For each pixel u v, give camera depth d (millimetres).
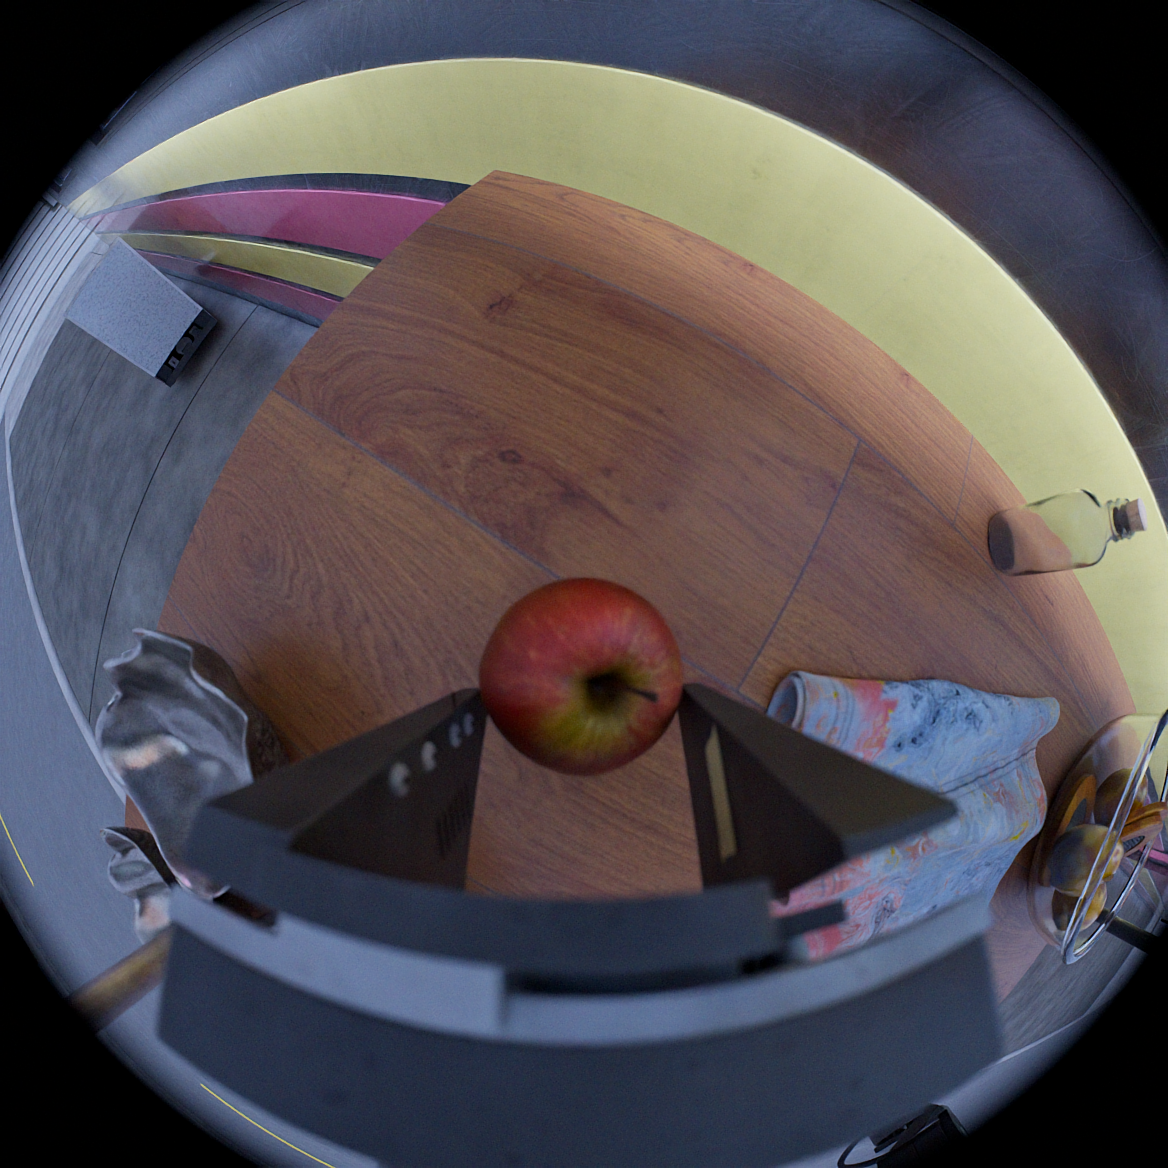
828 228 190
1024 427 202
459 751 101
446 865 80
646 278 176
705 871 87
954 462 170
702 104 141
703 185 211
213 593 163
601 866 155
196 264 815
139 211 431
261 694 159
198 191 359
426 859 70
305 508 167
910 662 162
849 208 165
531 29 107
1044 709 138
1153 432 89
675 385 171
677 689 114
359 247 487
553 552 165
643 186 236
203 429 1005
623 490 167
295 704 159
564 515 166
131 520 980
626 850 156
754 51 88
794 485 168
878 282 205
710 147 175
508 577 164
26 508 993
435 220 181
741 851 65
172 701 136
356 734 159
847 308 246
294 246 548
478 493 167
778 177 173
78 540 974
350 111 197
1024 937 140
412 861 64
